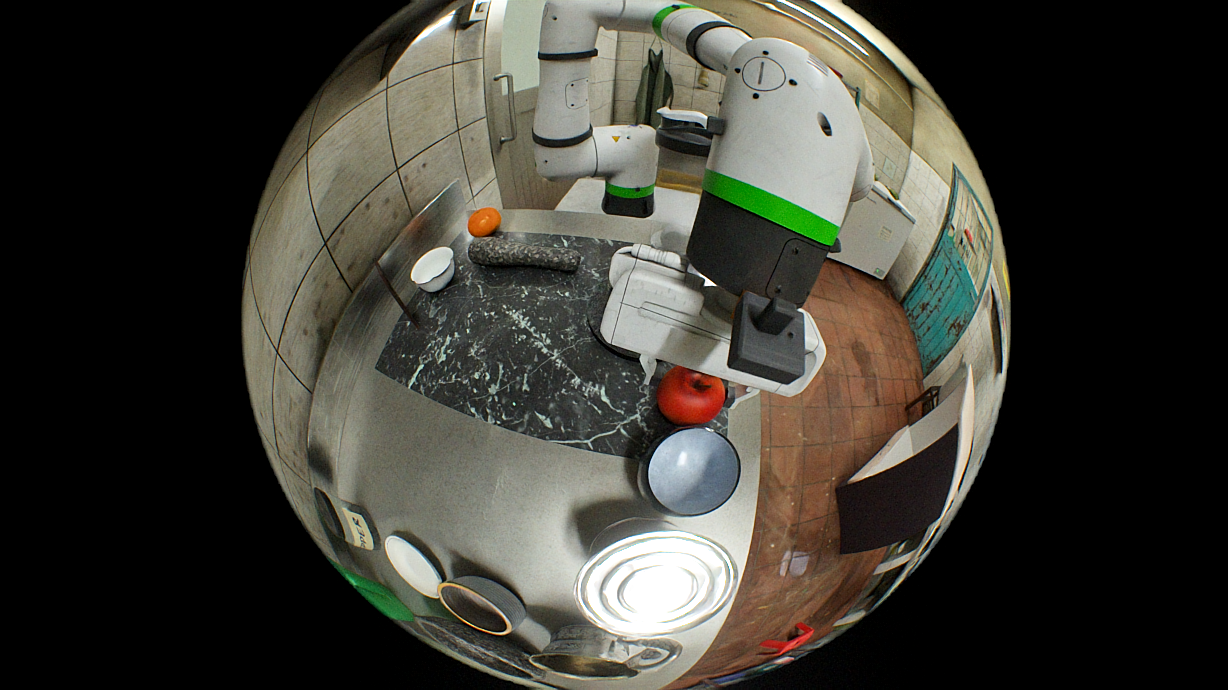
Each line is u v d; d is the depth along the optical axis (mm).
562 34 221
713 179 144
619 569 107
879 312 1512
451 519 185
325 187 125
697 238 171
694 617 75
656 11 188
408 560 111
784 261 134
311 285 154
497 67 400
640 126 552
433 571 109
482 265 415
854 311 1489
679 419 247
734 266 150
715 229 153
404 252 364
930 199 818
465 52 252
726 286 158
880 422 970
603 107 1439
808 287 149
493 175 625
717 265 158
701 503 205
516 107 591
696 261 173
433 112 303
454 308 359
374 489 168
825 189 104
